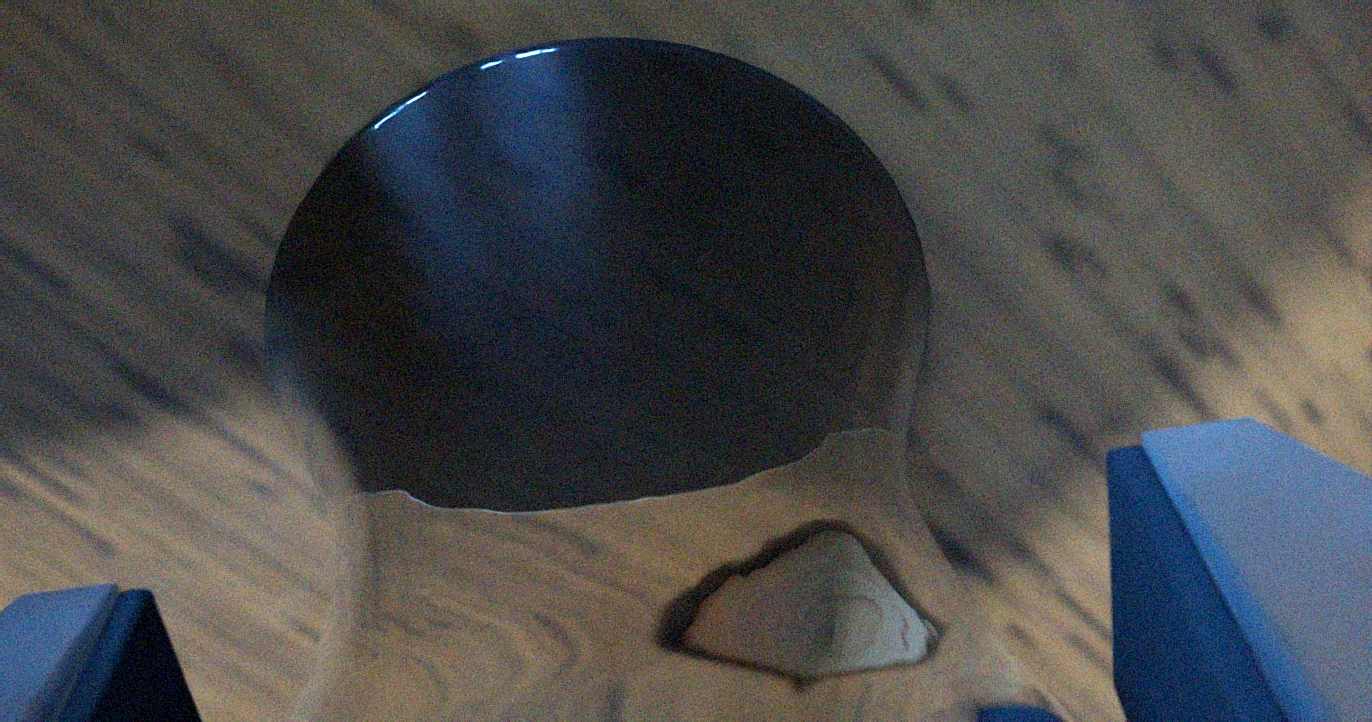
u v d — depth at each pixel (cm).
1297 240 13.8
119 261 12.6
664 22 12.0
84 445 13.5
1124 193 13.4
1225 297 14.1
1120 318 14.1
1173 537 7.2
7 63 11.5
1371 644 5.8
